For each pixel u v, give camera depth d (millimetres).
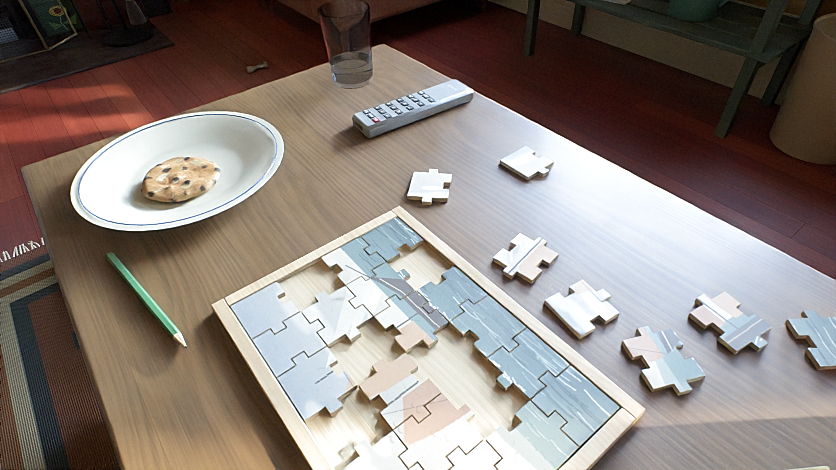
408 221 502
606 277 452
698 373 374
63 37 2024
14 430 811
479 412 358
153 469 340
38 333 951
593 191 542
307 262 464
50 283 1045
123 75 1776
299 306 434
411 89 725
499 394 367
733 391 368
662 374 374
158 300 449
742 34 1285
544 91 1592
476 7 2155
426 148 613
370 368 387
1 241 1154
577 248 480
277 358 390
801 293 432
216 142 627
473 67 1733
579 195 538
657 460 333
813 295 430
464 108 681
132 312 440
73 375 882
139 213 517
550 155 594
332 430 352
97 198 533
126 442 354
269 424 360
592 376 370
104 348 413
